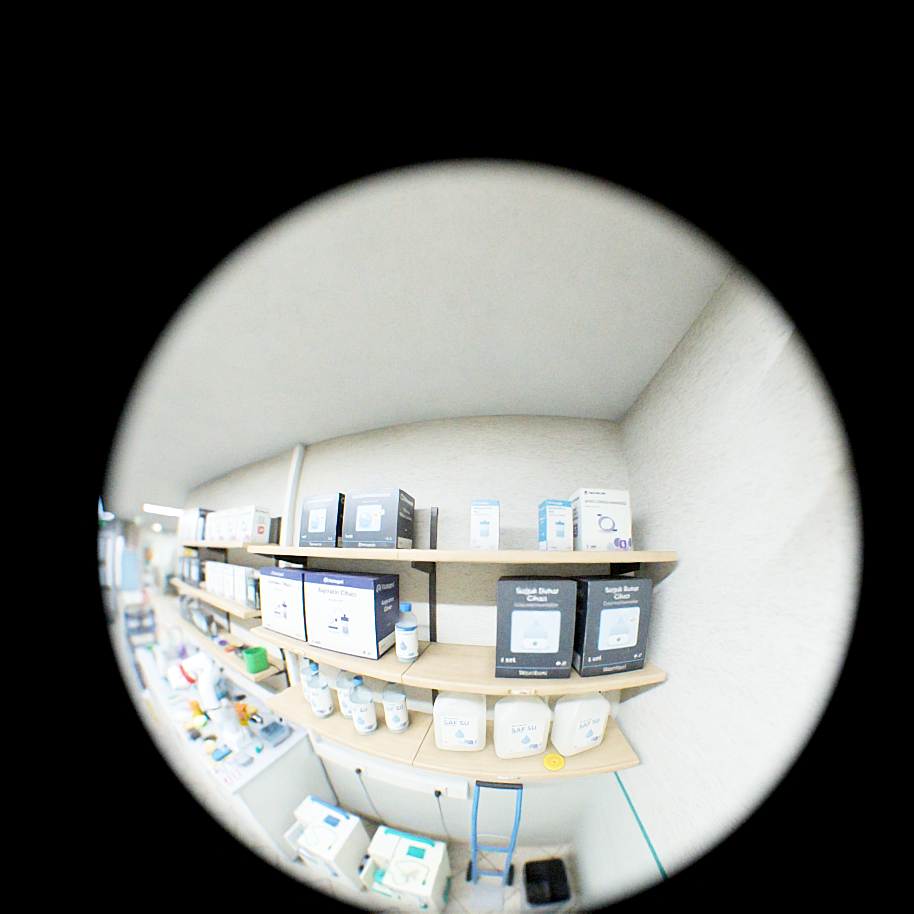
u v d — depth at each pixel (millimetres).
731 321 173
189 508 1205
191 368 259
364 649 616
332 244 162
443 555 551
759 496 243
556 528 607
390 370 590
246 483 1052
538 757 554
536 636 556
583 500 606
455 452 886
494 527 626
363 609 625
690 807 197
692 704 357
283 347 380
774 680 161
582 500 606
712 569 382
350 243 173
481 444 877
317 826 419
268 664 783
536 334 460
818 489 113
